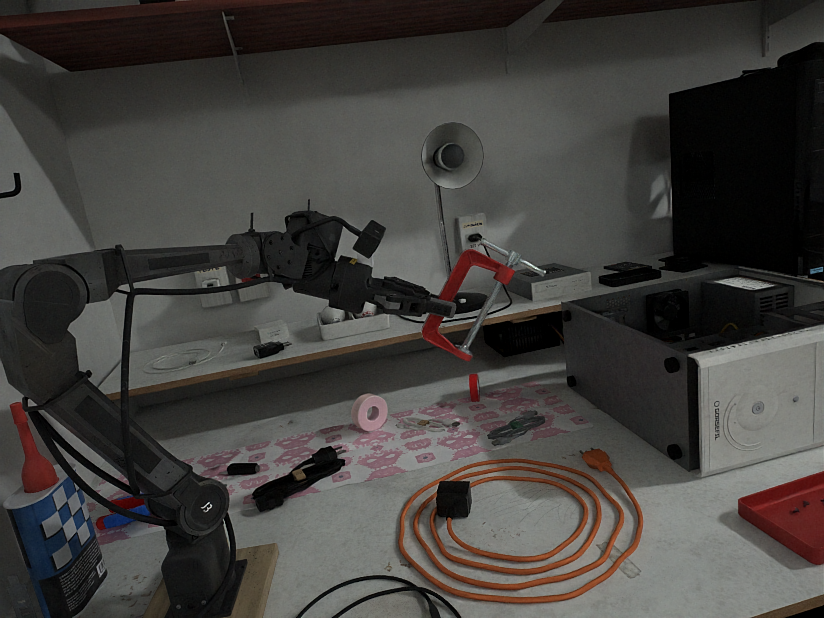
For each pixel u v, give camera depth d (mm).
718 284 1160
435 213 1497
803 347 800
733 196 1293
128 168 1321
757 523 698
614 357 980
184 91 1314
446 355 1489
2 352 543
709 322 1202
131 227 1348
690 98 1367
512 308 1275
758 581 622
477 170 1204
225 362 1182
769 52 1594
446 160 1166
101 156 1305
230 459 1081
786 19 1598
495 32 1435
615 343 968
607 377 1017
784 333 816
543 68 1480
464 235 1491
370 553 758
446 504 797
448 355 1487
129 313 578
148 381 1130
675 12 1525
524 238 1564
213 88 1325
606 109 1539
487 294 1437
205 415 1319
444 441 1030
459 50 1426
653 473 845
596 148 1556
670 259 1450
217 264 678
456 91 1445
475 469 925
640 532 716
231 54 1294
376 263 1491
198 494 647
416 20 1230
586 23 1480
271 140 1375
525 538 744
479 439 1019
